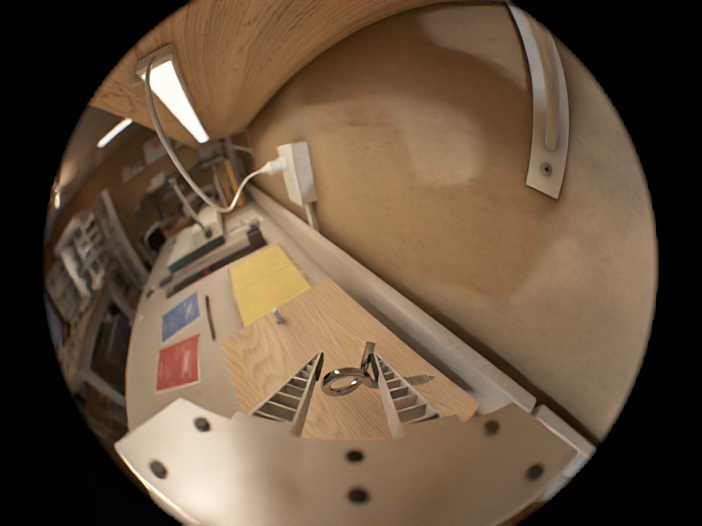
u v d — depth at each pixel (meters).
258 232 0.463
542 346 0.094
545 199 0.067
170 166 1.785
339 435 0.123
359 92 0.137
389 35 0.070
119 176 1.101
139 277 1.715
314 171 0.292
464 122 0.087
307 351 0.196
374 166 0.182
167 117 0.124
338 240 0.341
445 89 0.080
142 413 0.112
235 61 0.087
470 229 0.128
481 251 0.128
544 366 0.092
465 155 0.102
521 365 0.118
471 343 0.174
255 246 0.476
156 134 1.308
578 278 0.059
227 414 0.169
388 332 0.205
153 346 0.240
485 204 0.108
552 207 0.065
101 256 1.074
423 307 0.224
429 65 0.074
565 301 0.071
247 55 0.085
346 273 0.280
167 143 0.062
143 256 1.983
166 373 0.198
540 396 0.094
